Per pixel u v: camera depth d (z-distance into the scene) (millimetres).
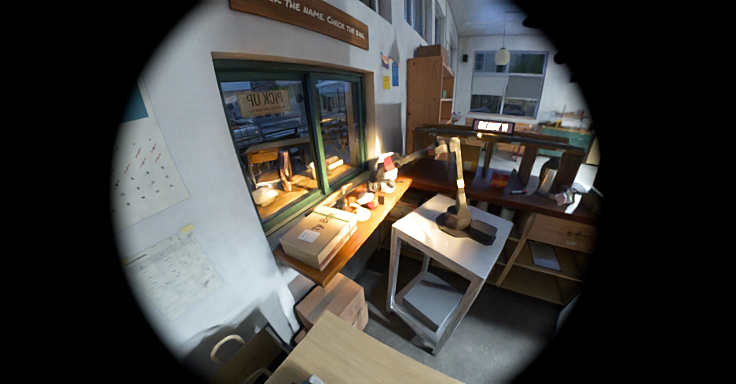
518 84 4604
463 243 770
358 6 861
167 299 421
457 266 685
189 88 395
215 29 398
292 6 549
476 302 1323
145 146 342
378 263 1813
